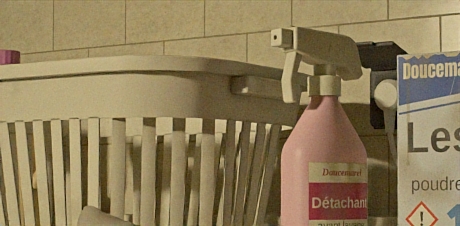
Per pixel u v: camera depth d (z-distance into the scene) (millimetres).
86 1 1765
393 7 1478
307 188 1027
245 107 1248
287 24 1565
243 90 1211
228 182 1236
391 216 1467
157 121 1534
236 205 1254
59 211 1233
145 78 1169
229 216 1245
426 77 1260
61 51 1788
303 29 1041
